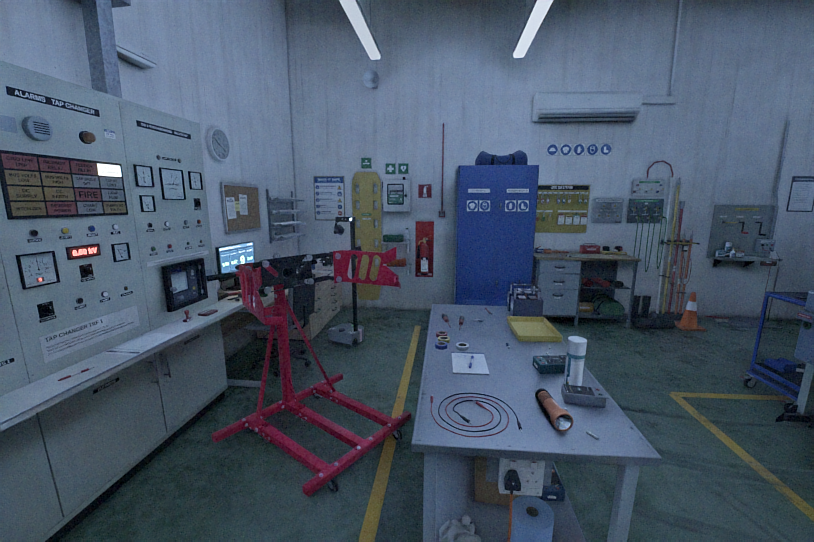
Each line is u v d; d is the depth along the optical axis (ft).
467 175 14.050
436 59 15.065
